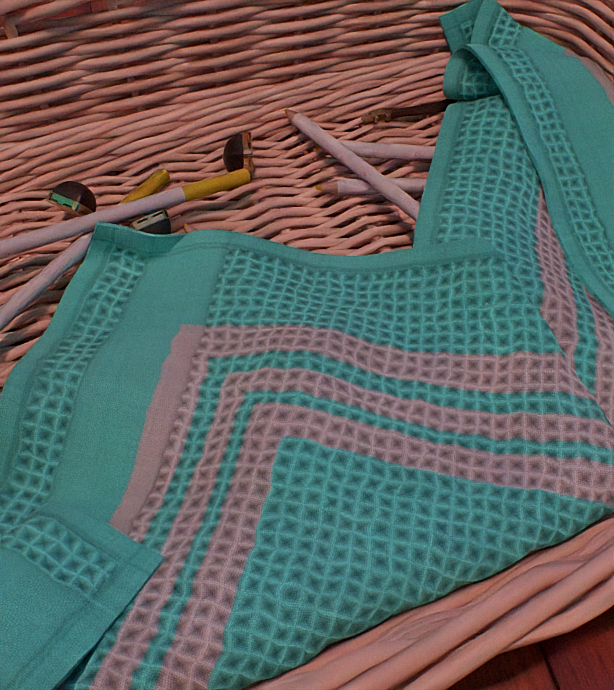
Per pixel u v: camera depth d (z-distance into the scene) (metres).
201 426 0.315
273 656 0.245
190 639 0.243
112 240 0.371
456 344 0.335
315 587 0.257
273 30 0.436
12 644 0.228
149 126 0.430
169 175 0.418
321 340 0.332
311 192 0.431
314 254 0.387
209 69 0.439
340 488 0.286
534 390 0.309
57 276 0.361
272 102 0.454
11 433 0.307
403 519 0.278
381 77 0.472
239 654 0.242
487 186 0.384
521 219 0.379
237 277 0.365
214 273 0.368
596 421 0.301
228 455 0.299
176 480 0.303
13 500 0.303
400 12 0.461
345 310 0.357
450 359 0.330
